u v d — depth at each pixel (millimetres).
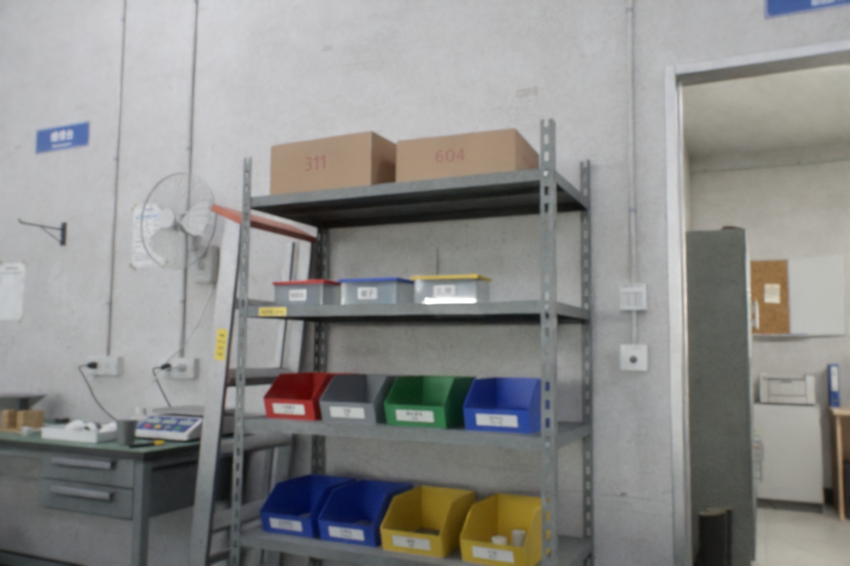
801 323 5659
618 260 2442
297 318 2768
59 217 3639
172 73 3392
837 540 4413
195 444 2696
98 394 3419
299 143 2508
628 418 2384
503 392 2403
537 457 2502
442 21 2806
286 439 2853
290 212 2692
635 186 2439
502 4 2704
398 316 2759
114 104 3540
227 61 3254
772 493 5255
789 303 5704
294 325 2913
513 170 2194
